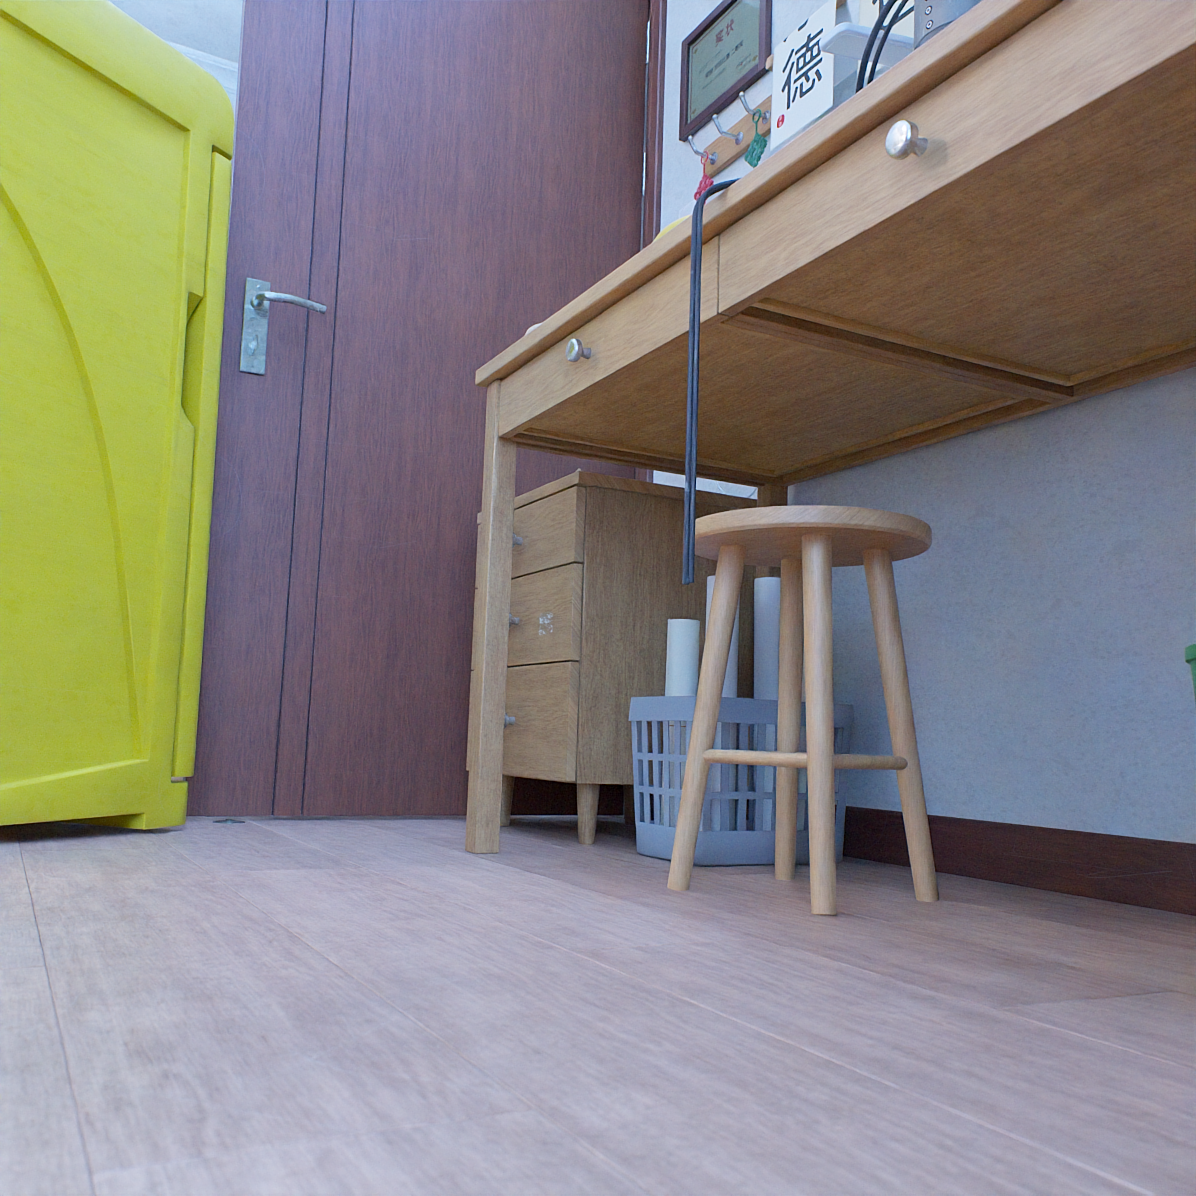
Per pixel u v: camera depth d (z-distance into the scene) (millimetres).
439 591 2298
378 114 2347
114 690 1759
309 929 979
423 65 2404
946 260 1072
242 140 2214
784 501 1966
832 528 1233
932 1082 596
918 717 1693
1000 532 1586
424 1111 521
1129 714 1382
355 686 2200
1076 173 907
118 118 1780
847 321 1223
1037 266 1080
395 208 2342
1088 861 1401
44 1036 629
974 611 1614
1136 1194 459
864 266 1090
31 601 1635
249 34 2242
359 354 2274
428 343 2343
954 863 1590
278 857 1510
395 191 2346
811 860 1181
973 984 849
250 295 2180
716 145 2332
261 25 2255
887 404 1523
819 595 1247
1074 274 1096
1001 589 1575
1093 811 1414
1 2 1591
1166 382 1380
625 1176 455
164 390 1842
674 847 1322
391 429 2288
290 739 2135
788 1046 654
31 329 1649
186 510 1856
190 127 1892
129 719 1782
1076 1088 598
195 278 1890
